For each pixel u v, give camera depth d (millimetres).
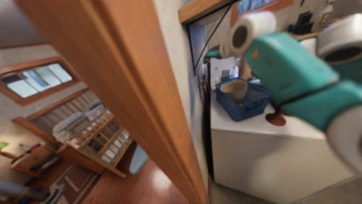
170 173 312
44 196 1467
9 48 1857
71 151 1291
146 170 1415
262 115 467
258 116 470
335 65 187
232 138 495
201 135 645
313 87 103
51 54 2350
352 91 86
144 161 605
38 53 2174
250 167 599
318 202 743
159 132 154
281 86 130
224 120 520
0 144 1661
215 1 226
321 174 426
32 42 2061
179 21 277
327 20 1347
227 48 208
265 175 593
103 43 84
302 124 379
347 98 88
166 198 1078
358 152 82
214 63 1331
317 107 102
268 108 487
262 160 515
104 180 1519
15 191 1247
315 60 114
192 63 439
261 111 462
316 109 103
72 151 1300
